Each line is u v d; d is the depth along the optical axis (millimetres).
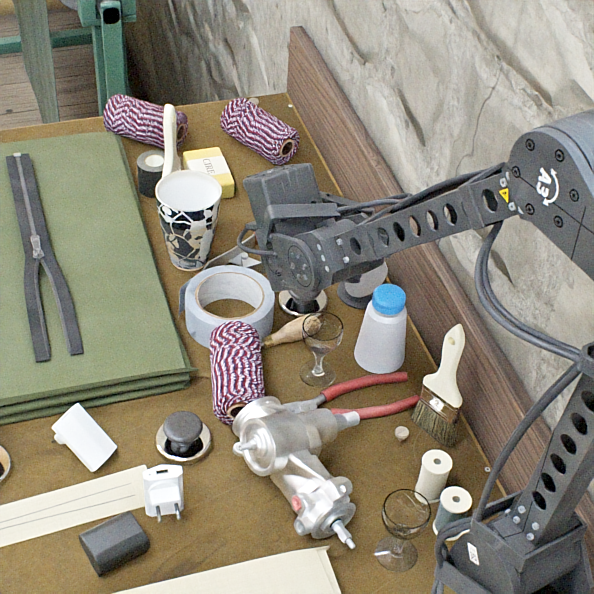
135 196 1451
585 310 964
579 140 633
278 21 1743
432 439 1203
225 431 1196
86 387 1188
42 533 1086
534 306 1058
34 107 3171
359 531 1110
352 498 1140
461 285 1215
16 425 1187
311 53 1558
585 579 911
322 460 1174
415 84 1245
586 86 895
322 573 1030
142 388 1215
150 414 1208
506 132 1049
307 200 1069
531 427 1069
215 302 1344
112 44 1722
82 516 1103
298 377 1260
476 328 1166
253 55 1936
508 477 1138
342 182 1503
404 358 1291
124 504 1117
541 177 657
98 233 1374
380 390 1252
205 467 1159
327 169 1554
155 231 1436
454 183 857
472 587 909
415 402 1228
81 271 1324
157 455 1167
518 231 1062
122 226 1384
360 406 1233
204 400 1227
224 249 1417
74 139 1519
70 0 1814
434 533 1113
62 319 1247
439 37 1158
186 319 1299
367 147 1397
